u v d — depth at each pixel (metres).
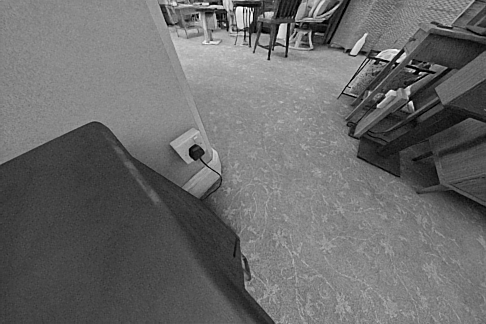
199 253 0.063
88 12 0.120
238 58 1.868
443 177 0.500
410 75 0.800
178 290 0.054
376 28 1.783
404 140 0.614
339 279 0.434
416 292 0.408
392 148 0.672
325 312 0.388
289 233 0.521
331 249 0.487
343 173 0.692
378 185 0.649
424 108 0.664
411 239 0.503
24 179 0.086
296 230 0.527
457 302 0.388
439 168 0.532
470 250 0.473
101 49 0.141
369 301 0.400
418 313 0.379
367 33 1.784
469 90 0.369
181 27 2.598
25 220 0.070
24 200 0.077
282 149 0.795
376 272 0.443
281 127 0.921
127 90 0.182
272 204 0.592
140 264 0.059
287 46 1.805
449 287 0.412
